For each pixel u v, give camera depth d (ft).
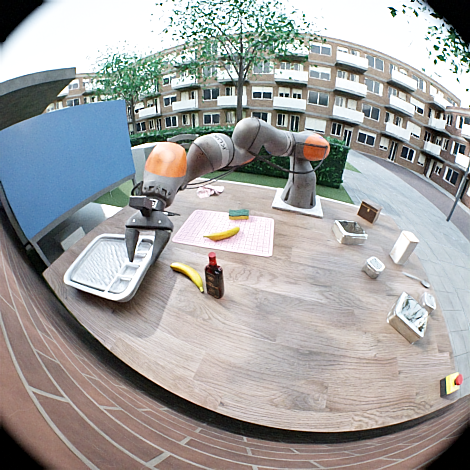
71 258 2.057
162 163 1.381
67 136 2.624
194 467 0.221
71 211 3.435
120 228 2.738
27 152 1.719
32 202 2.207
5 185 1.386
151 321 1.473
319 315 1.546
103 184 4.277
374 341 1.207
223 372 1.141
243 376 1.114
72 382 0.379
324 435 1.006
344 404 0.797
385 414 0.573
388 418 0.525
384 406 0.643
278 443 0.719
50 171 2.502
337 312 1.550
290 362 1.192
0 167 1.134
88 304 1.499
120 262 1.868
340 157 9.516
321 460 0.324
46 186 2.502
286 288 1.843
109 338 1.246
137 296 1.690
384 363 0.989
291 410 0.850
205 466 0.246
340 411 0.755
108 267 1.820
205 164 1.794
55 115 2.033
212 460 0.309
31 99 3.333
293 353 1.257
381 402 0.688
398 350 1.043
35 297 1.102
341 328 1.397
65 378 0.359
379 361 1.024
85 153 3.348
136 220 1.298
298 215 3.137
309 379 1.047
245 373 1.135
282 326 1.481
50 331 0.736
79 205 3.636
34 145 1.835
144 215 1.283
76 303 1.470
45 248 4.324
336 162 9.985
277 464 0.328
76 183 3.362
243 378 1.100
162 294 1.743
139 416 0.515
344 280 1.892
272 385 1.041
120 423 0.329
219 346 1.329
